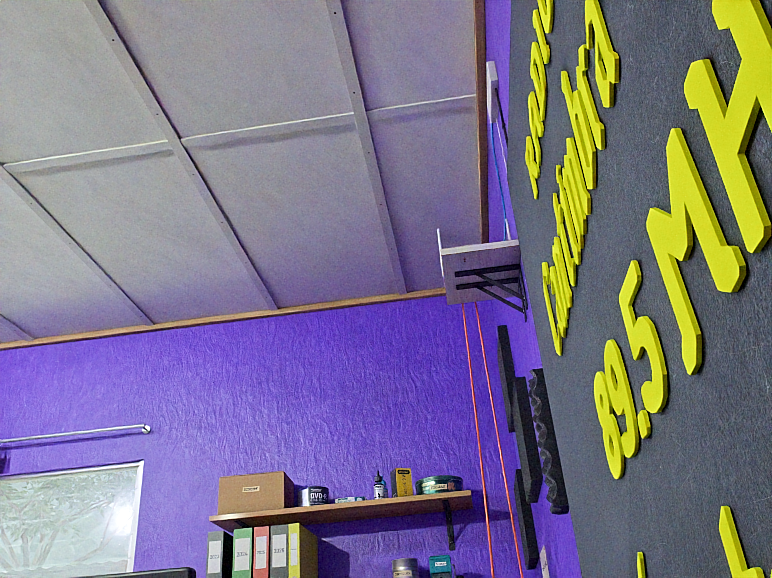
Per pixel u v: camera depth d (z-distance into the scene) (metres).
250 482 2.789
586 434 1.019
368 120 2.296
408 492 2.692
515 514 2.797
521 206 1.452
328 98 2.199
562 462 1.317
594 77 0.710
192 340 3.373
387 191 2.630
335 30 1.962
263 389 3.202
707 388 0.500
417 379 3.123
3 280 2.988
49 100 2.130
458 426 2.997
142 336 3.422
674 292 0.528
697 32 0.438
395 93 2.200
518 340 2.160
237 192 2.576
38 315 3.269
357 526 2.858
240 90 2.146
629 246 0.658
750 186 0.381
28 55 1.980
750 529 0.454
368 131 2.325
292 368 3.232
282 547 2.575
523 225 1.459
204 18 1.912
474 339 3.177
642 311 0.642
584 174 0.788
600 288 0.805
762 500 0.429
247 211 2.680
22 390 3.370
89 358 3.404
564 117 0.888
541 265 1.266
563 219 0.986
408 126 2.333
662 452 0.635
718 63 0.413
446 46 2.051
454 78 2.161
